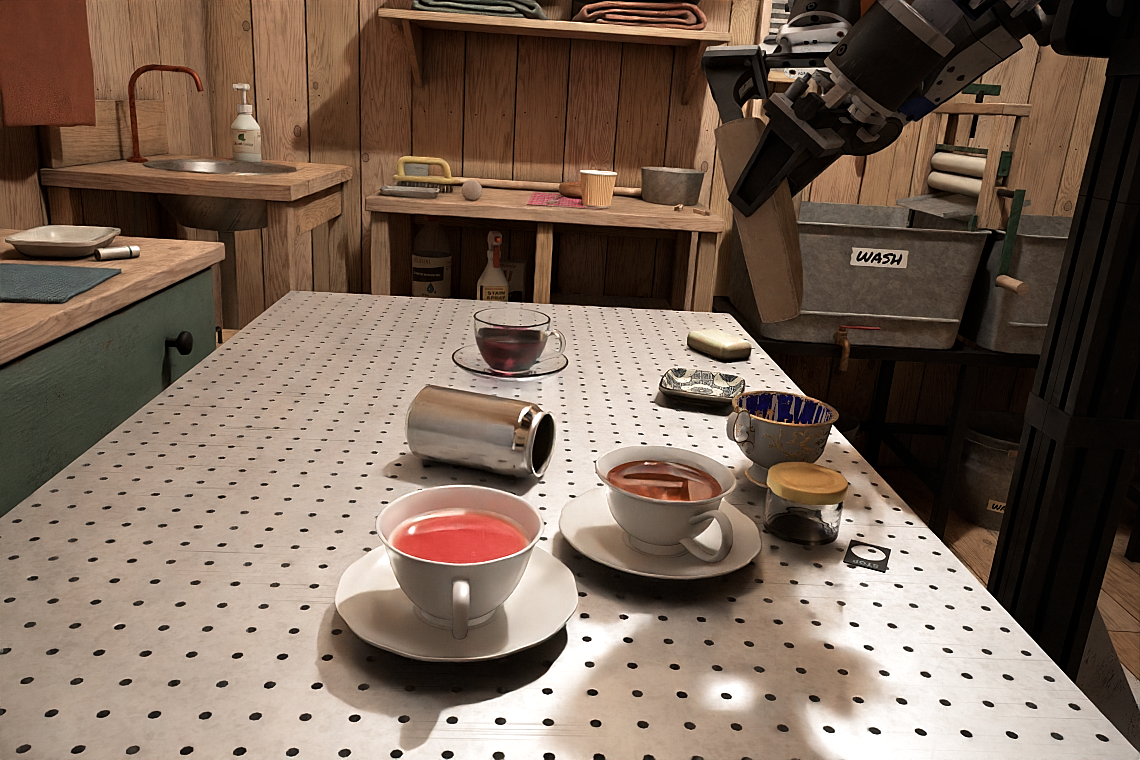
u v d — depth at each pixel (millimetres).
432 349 1127
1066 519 731
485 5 2101
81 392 886
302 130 2407
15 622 520
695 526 611
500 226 2456
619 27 2092
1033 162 2474
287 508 680
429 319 1276
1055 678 533
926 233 1959
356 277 2532
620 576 615
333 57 2354
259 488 710
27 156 1572
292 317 1236
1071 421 696
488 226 2455
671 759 445
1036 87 2414
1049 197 2504
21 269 967
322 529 651
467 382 1006
